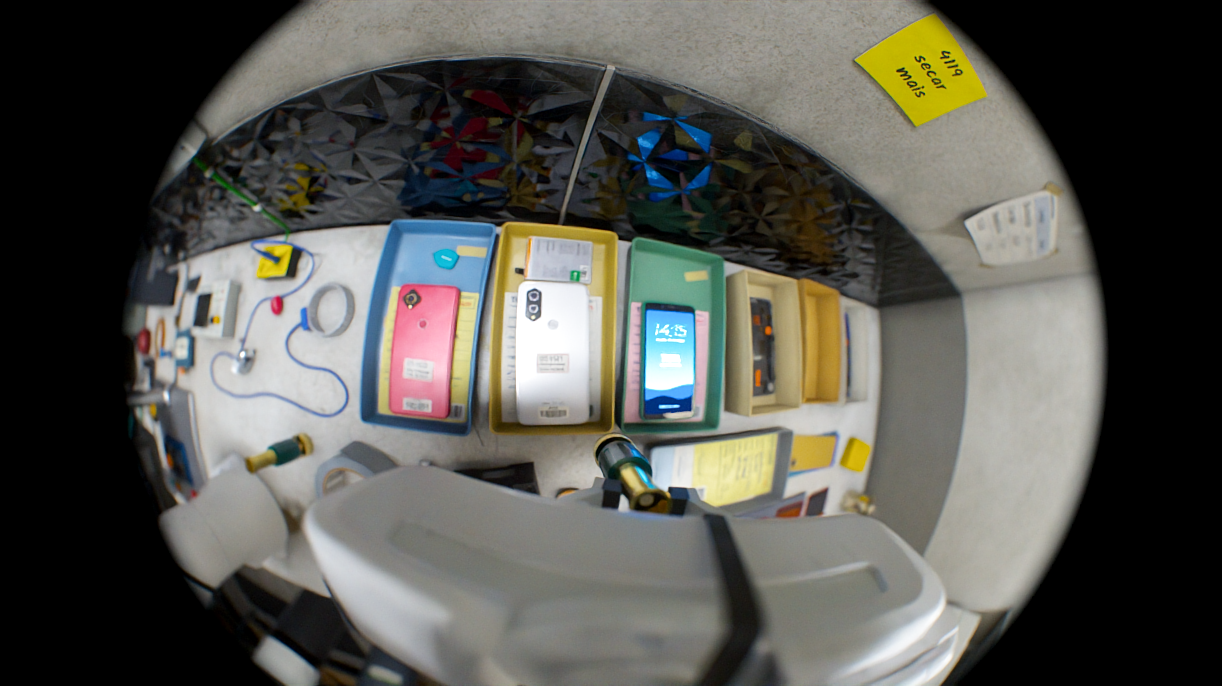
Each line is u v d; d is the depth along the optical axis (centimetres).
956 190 10.4
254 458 12.2
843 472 45.6
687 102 12.3
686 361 33.8
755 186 20.1
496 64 9.0
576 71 10.2
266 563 14.2
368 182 17.4
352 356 24.5
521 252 30.0
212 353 15.2
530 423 28.8
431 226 25.7
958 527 21.8
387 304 25.7
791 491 40.7
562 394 29.8
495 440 28.9
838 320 38.4
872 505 41.4
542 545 6.8
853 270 33.7
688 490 13.4
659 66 10.0
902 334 45.1
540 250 30.2
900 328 45.6
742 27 6.2
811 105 10.3
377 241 25.5
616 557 6.7
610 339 30.5
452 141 15.1
